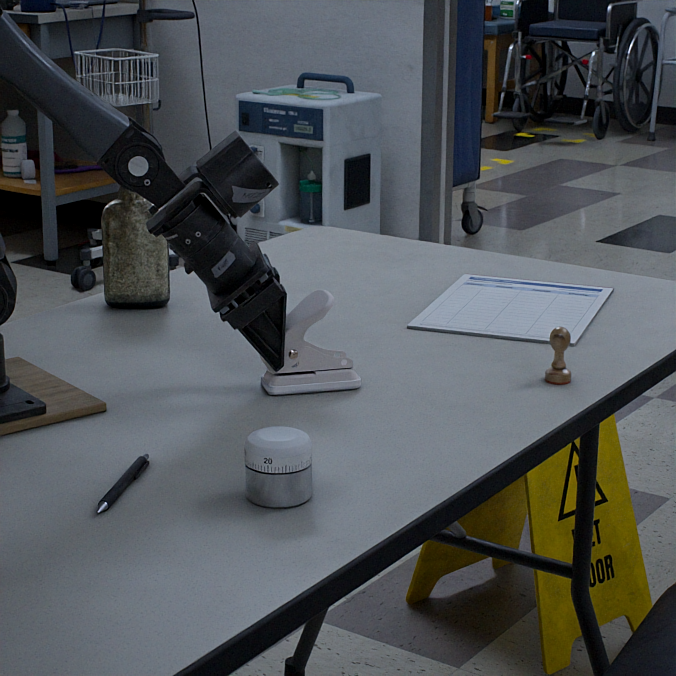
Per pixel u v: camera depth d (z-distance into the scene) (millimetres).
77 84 1545
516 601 2820
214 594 1200
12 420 1547
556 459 2578
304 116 4598
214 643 1122
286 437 1364
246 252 1613
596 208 6215
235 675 2548
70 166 5491
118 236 1957
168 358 1789
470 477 1440
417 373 1742
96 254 4917
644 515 3206
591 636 2177
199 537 1304
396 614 2767
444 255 2288
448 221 5006
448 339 1871
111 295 1983
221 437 1538
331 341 1859
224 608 1177
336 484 1421
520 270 2204
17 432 1546
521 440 1536
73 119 1526
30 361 1773
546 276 2172
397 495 1397
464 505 1415
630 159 7324
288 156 4734
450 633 2698
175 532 1313
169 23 5371
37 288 4942
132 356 1795
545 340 1857
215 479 1430
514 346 1845
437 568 2804
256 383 1703
